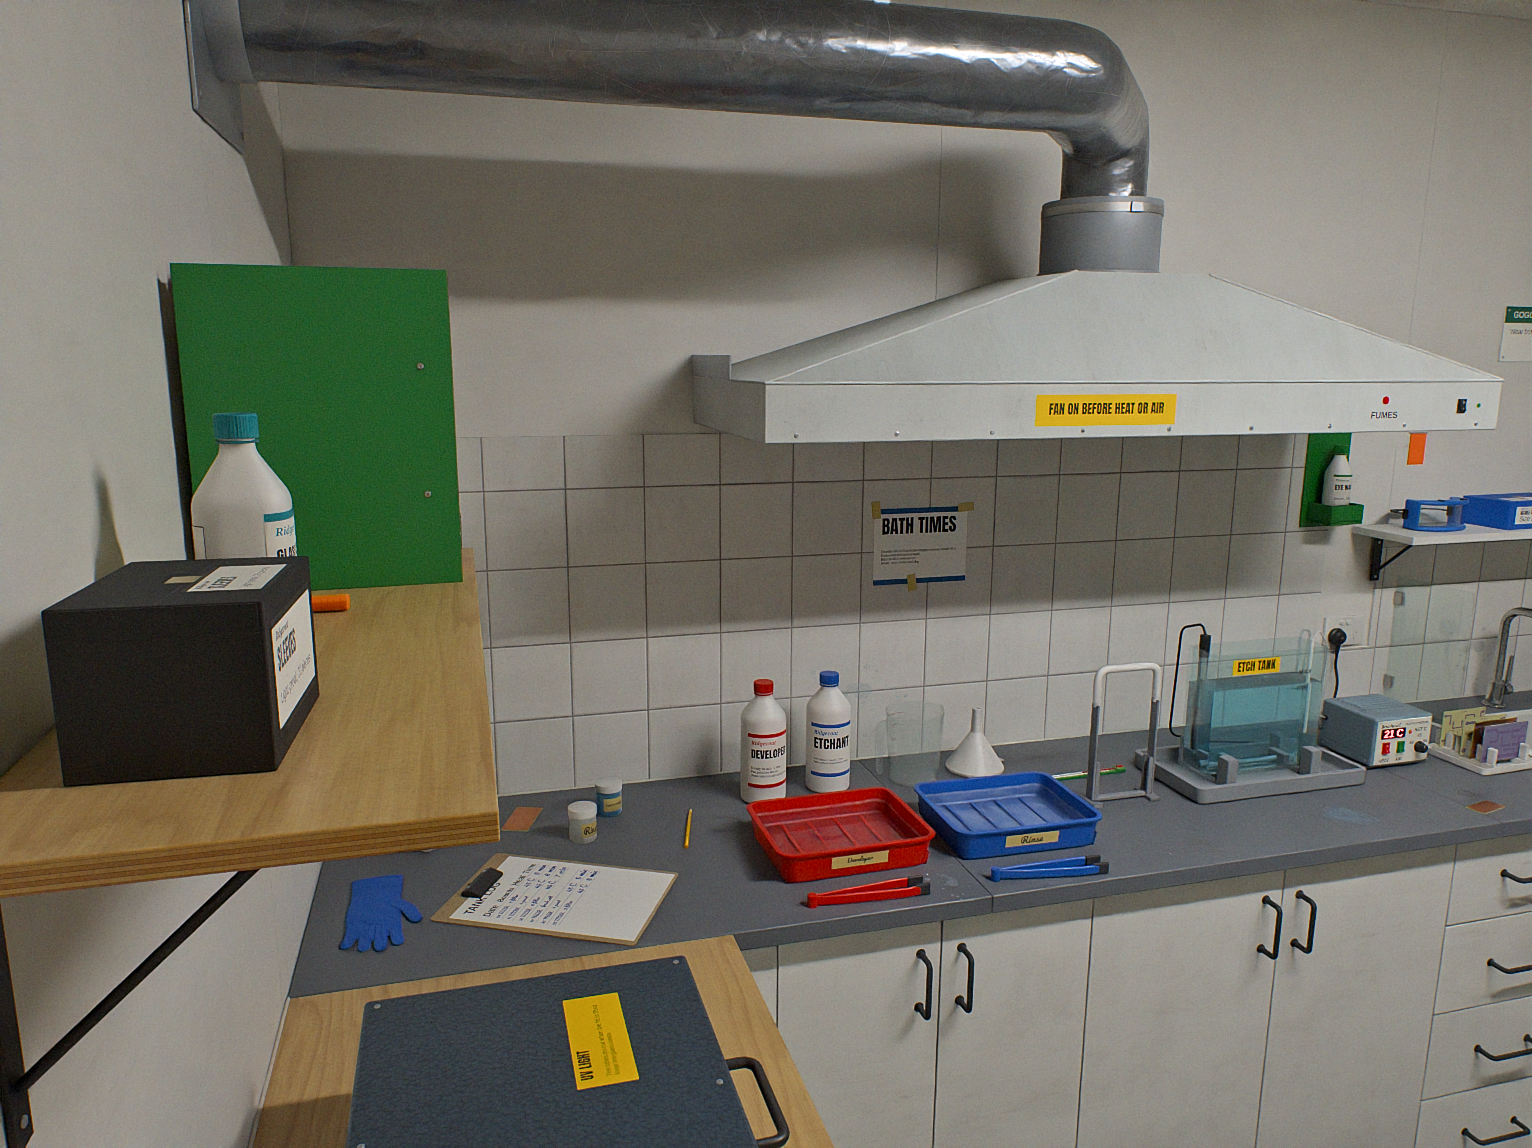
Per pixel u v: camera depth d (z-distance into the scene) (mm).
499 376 1958
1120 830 1957
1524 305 2560
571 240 1947
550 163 1912
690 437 2068
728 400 1798
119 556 838
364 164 1832
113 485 833
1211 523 2429
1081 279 1789
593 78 1350
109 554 815
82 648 577
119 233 880
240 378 1018
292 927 1515
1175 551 2417
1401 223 2422
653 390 2038
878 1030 1749
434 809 562
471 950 1557
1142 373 1757
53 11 755
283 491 808
